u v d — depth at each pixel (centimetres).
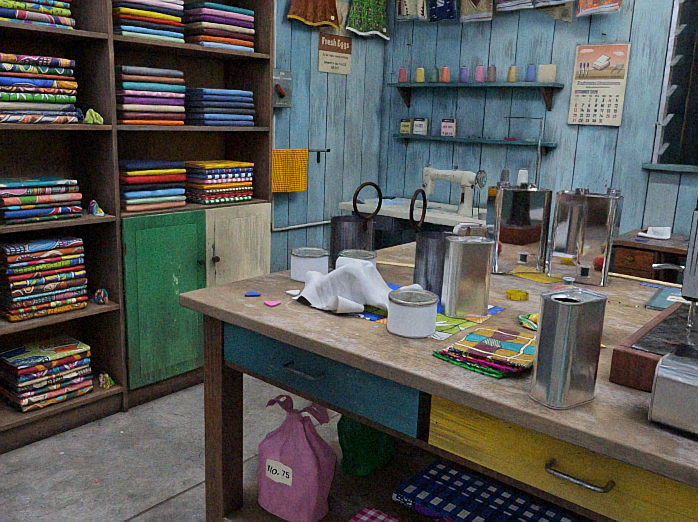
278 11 351.5
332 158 405.7
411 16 399.9
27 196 236.1
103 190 262.1
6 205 230.5
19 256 235.9
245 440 258.0
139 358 276.2
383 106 434.8
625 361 107.4
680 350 107.6
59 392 256.4
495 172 388.5
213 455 160.2
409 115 422.2
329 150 389.5
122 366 272.8
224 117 296.1
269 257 325.9
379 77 428.2
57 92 235.4
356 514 165.1
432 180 379.2
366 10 395.6
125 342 272.0
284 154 362.2
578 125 352.7
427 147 416.9
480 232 199.8
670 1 315.0
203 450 249.3
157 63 299.3
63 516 206.2
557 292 102.0
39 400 250.9
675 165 322.2
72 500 214.7
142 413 277.7
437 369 112.5
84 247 279.1
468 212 364.2
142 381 279.4
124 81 264.8
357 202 398.0
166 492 221.1
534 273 185.4
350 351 119.8
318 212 404.4
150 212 271.0
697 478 83.3
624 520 95.0
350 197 425.9
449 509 161.3
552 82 342.1
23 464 235.1
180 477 230.4
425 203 166.0
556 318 96.1
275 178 359.9
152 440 255.4
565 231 176.6
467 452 111.3
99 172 262.1
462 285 139.8
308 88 379.2
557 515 160.5
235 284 163.0
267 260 325.1
